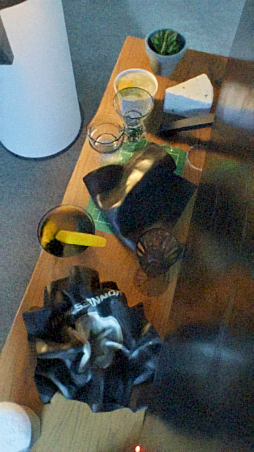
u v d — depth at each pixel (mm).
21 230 1369
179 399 241
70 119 1413
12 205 1411
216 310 190
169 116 892
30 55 1068
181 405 226
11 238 1356
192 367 221
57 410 628
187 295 364
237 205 206
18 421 505
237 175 234
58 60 1164
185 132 873
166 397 322
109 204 748
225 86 620
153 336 639
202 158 844
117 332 657
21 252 1334
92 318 660
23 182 1454
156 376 518
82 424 620
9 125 1314
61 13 1098
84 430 616
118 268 733
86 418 624
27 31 1003
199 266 322
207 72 954
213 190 369
